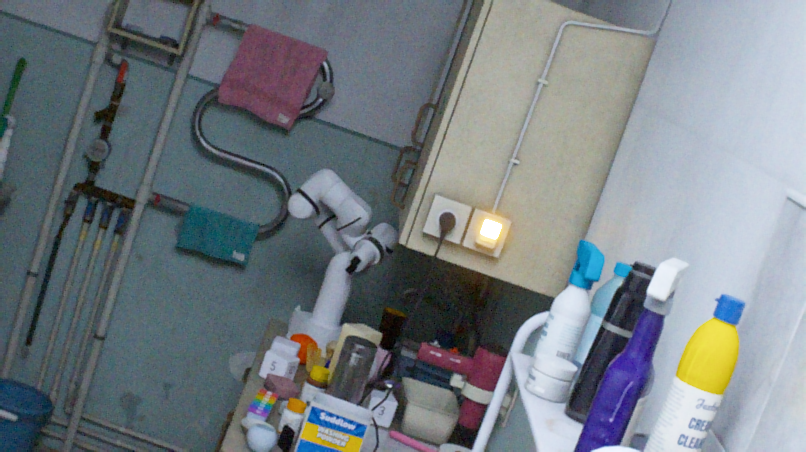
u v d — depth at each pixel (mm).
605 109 2983
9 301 4556
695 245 2125
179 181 4489
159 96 4442
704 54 2482
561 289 3050
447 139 2993
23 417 4279
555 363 2006
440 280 4547
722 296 1586
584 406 1929
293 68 4327
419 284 4549
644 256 2433
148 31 4407
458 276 4545
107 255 4530
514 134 2992
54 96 4440
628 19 3415
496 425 3321
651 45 2960
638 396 1638
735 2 2372
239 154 4475
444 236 2965
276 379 3333
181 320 4567
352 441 2874
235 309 4561
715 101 2294
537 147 2997
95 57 4345
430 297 4267
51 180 4487
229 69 4336
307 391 3250
